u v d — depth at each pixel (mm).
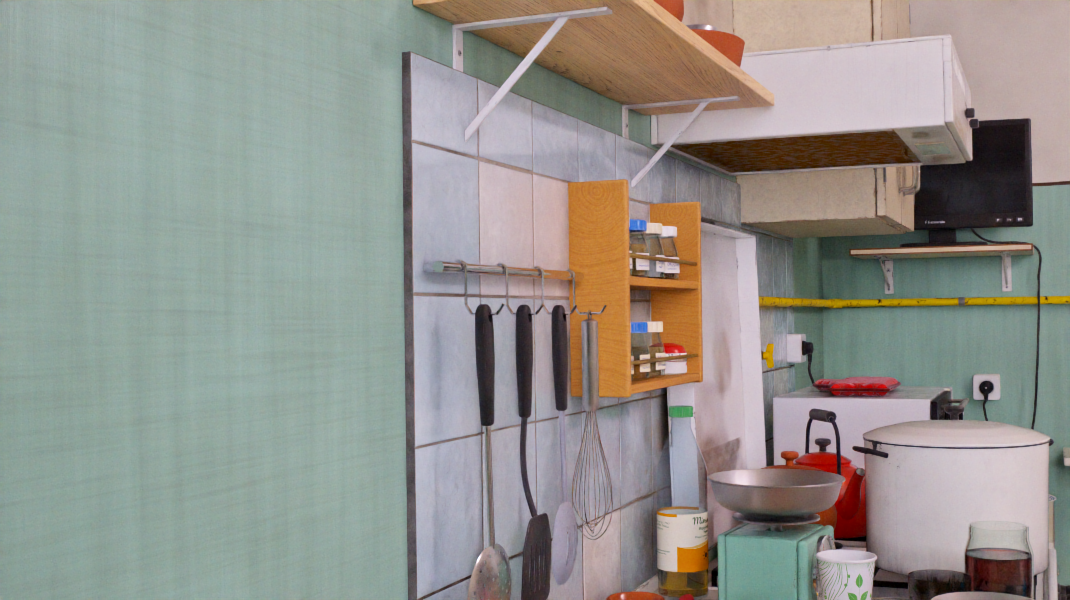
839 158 2199
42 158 767
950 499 1760
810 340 3215
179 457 885
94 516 804
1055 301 3118
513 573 1404
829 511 1936
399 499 1183
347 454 1097
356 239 1118
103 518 812
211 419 920
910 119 1790
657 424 1925
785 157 2175
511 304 1411
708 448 2132
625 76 1601
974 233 3181
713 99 1765
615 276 1557
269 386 990
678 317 1885
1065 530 3146
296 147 1031
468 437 1304
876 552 1858
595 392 1502
